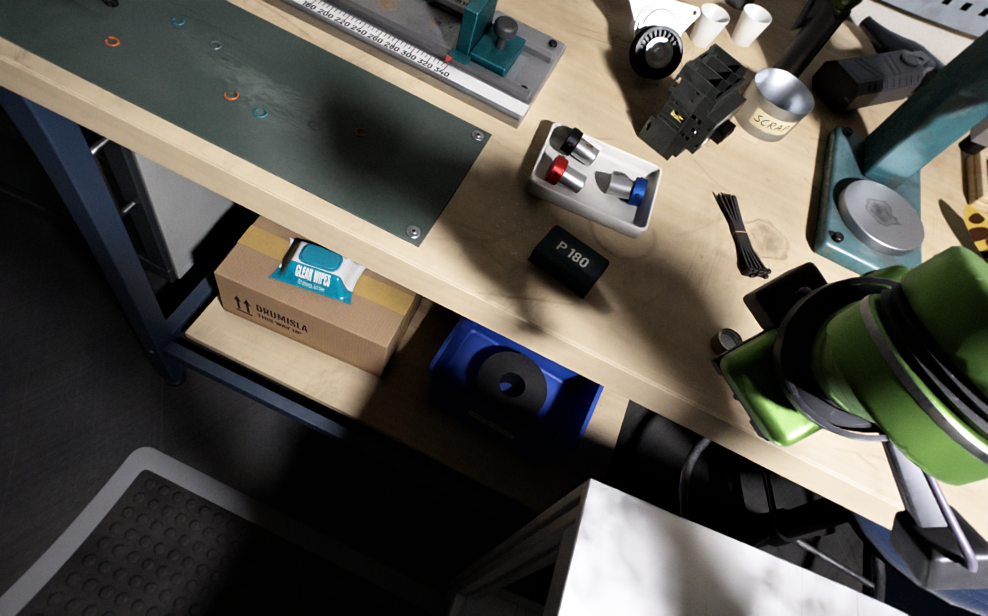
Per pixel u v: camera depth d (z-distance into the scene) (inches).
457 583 45.70
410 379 48.57
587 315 21.89
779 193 28.14
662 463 59.17
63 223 50.93
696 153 28.16
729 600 22.37
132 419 49.35
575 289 22.07
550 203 24.30
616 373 21.36
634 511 23.20
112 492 46.24
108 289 54.34
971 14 35.84
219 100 22.63
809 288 11.05
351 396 46.67
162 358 46.49
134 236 52.02
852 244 26.20
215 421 50.87
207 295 48.95
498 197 23.77
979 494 22.11
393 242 21.41
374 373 47.64
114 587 43.35
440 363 46.06
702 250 25.03
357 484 51.09
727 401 21.48
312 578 46.59
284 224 22.31
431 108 25.24
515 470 46.90
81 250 55.58
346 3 26.06
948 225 30.07
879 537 33.03
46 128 27.10
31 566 43.15
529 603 44.39
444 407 46.99
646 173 26.34
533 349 22.27
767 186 28.19
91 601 42.74
